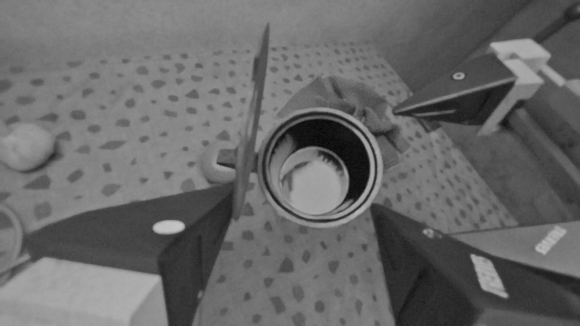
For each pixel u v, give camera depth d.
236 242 0.319
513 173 1.572
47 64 0.347
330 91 0.504
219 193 0.080
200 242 0.059
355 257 0.366
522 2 1.215
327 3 0.569
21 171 0.276
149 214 0.055
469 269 0.050
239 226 0.330
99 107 0.343
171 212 0.058
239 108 0.427
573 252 0.072
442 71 1.582
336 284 0.337
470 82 0.123
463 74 0.127
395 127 0.476
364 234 0.391
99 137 0.323
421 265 0.057
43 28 0.340
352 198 0.117
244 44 0.551
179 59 0.434
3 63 0.351
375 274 0.364
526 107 0.143
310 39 0.650
